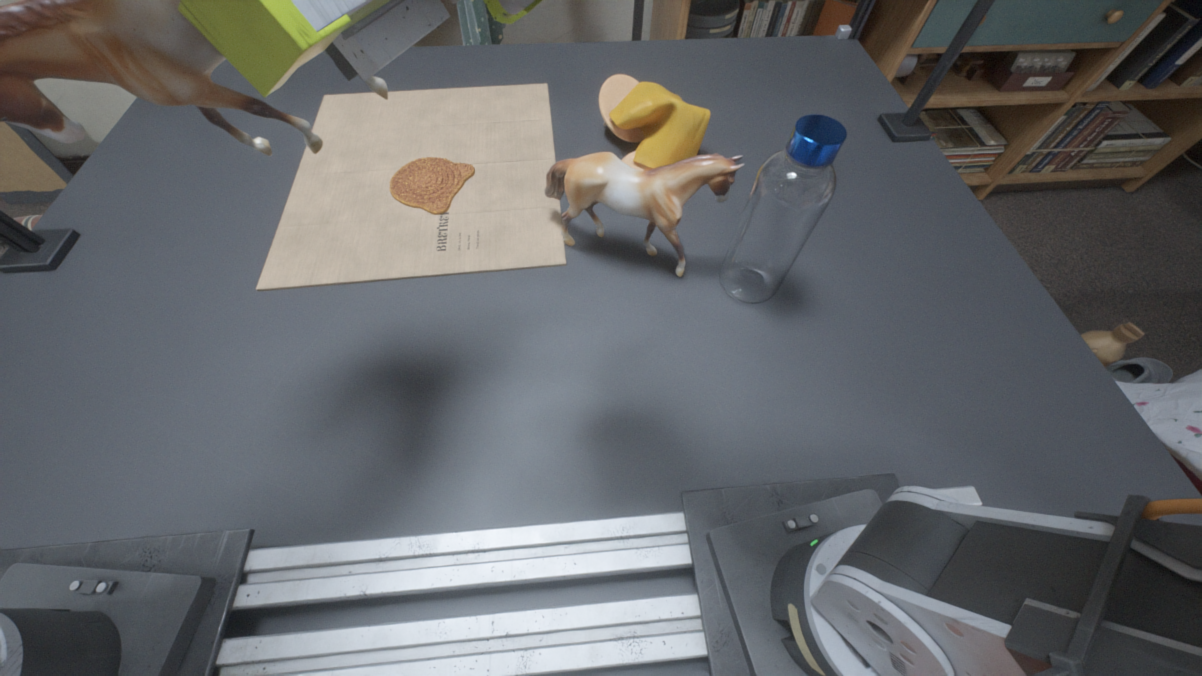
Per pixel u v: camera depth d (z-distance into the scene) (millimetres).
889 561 204
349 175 628
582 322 509
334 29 98
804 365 485
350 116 699
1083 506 412
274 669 314
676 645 319
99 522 392
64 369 469
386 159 647
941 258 568
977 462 432
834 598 224
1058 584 156
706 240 579
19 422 438
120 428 437
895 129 690
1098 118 1454
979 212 613
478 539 353
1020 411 460
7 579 316
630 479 418
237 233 573
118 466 418
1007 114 1544
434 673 308
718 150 675
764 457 431
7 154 1471
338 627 355
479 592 369
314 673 307
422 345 491
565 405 456
